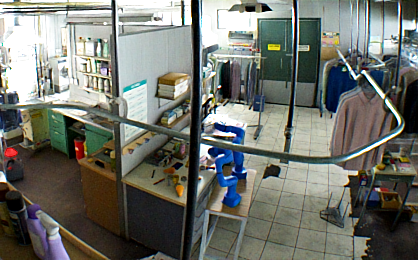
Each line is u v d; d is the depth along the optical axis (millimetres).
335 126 1848
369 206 1757
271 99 6098
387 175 1662
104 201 2486
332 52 5131
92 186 2588
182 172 2336
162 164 2511
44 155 4191
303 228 2070
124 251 2158
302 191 2708
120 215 2346
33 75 4772
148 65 2651
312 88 5501
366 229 1704
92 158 2733
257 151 965
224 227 2379
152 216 2084
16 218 724
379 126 1552
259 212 2517
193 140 448
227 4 6773
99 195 2528
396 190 2050
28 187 3236
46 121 4533
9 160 3676
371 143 799
